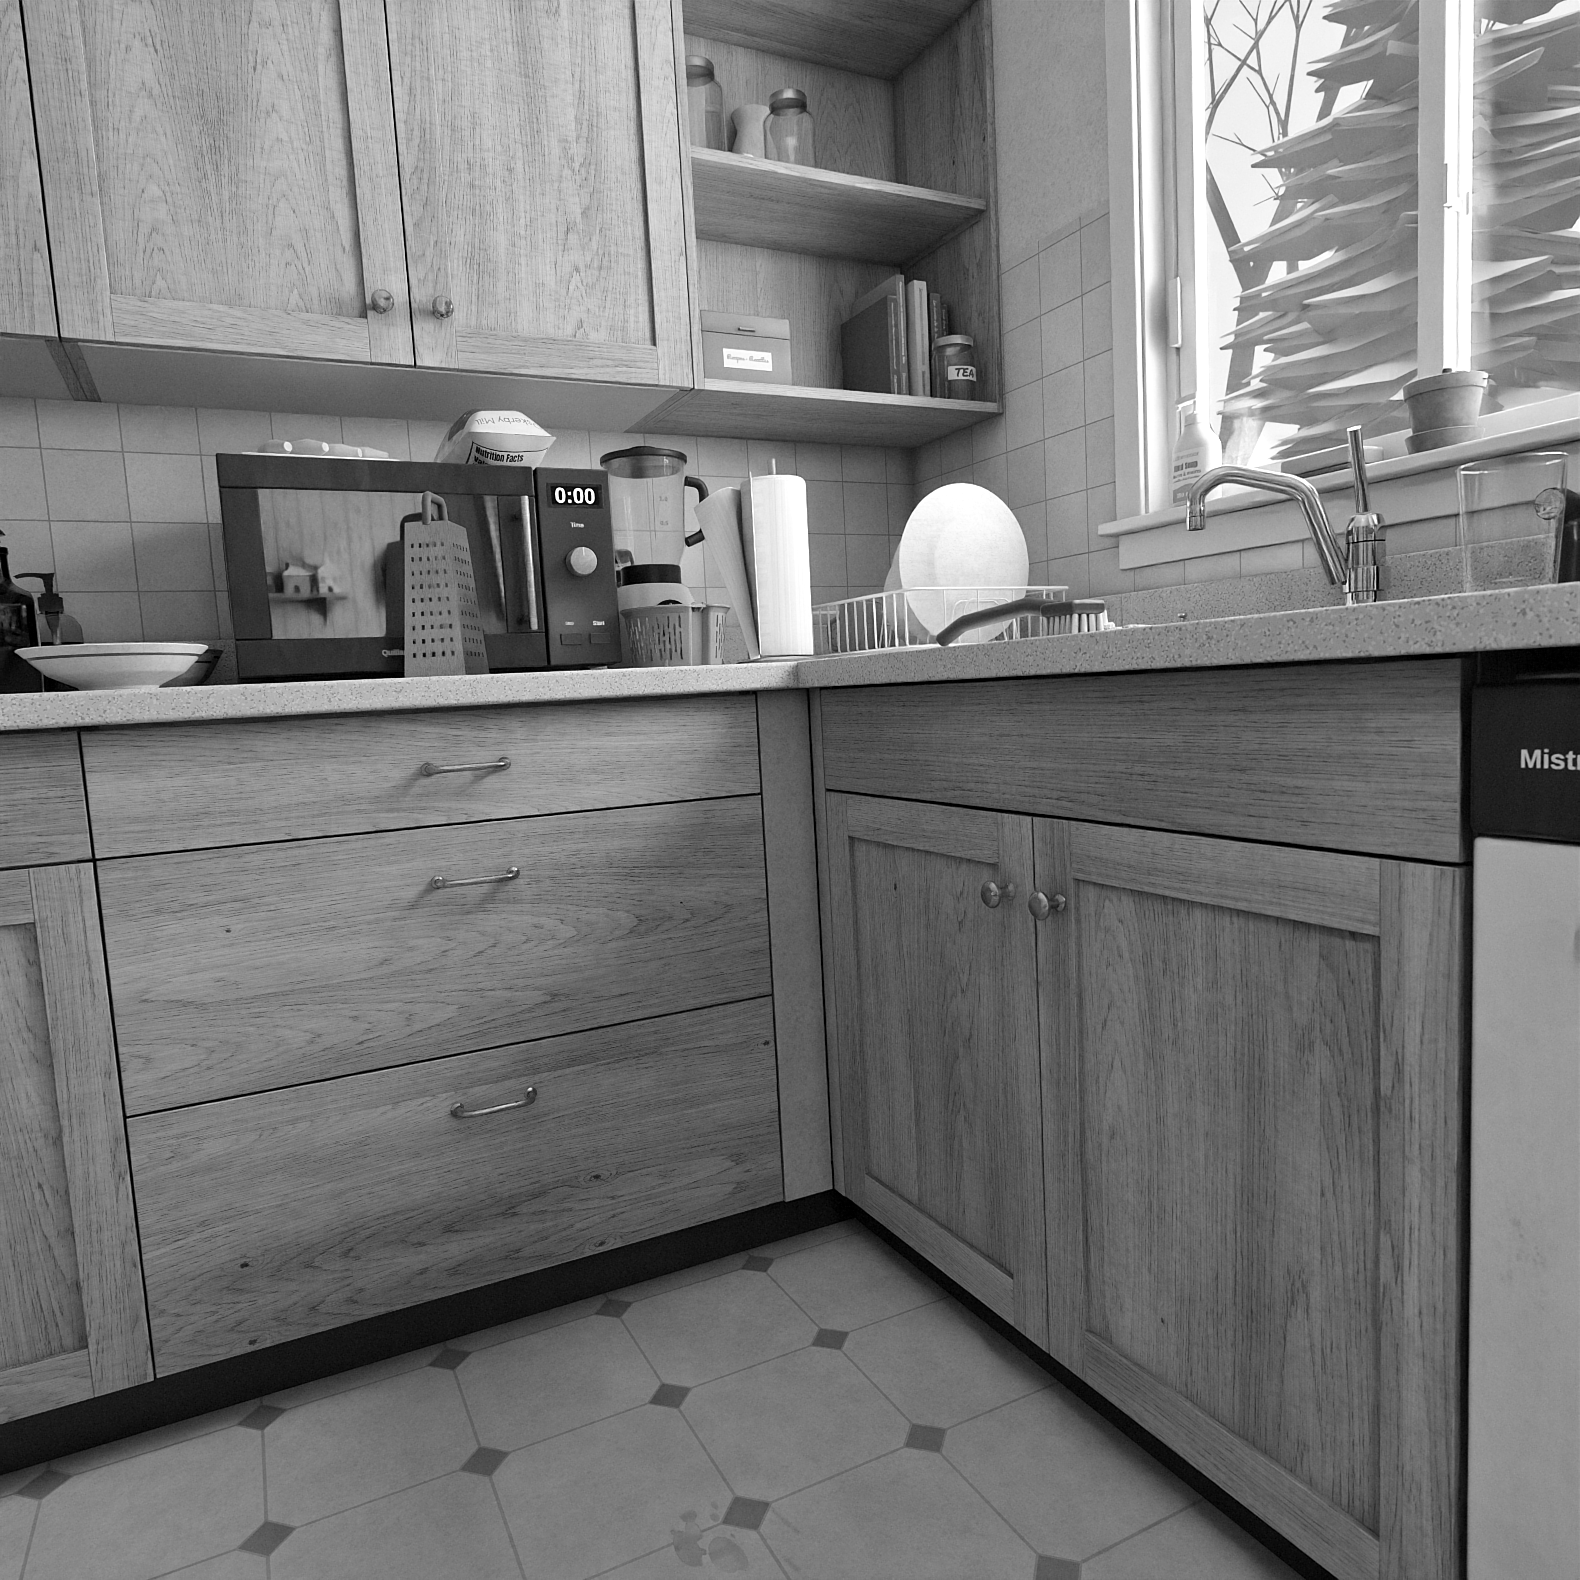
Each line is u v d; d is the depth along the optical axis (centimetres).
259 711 126.7
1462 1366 81.9
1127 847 106.7
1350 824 84.9
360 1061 137.5
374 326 158.4
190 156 147.5
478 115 163.6
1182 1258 106.3
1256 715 91.8
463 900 141.9
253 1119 132.4
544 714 145.0
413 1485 124.2
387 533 150.0
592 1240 152.9
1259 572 160.8
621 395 182.5
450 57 161.3
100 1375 127.0
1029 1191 125.8
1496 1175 77.1
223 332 149.9
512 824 144.1
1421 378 133.2
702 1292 161.1
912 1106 148.6
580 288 172.1
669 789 153.6
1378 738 82.2
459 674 141.8
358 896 136.1
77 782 122.1
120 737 123.7
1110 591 188.1
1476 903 76.6
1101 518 188.3
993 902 121.5
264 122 151.1
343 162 155.9
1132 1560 108.4
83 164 141.6
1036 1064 122.4
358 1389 142.4
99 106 142.6
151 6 144.4
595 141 171.6
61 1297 125.4
